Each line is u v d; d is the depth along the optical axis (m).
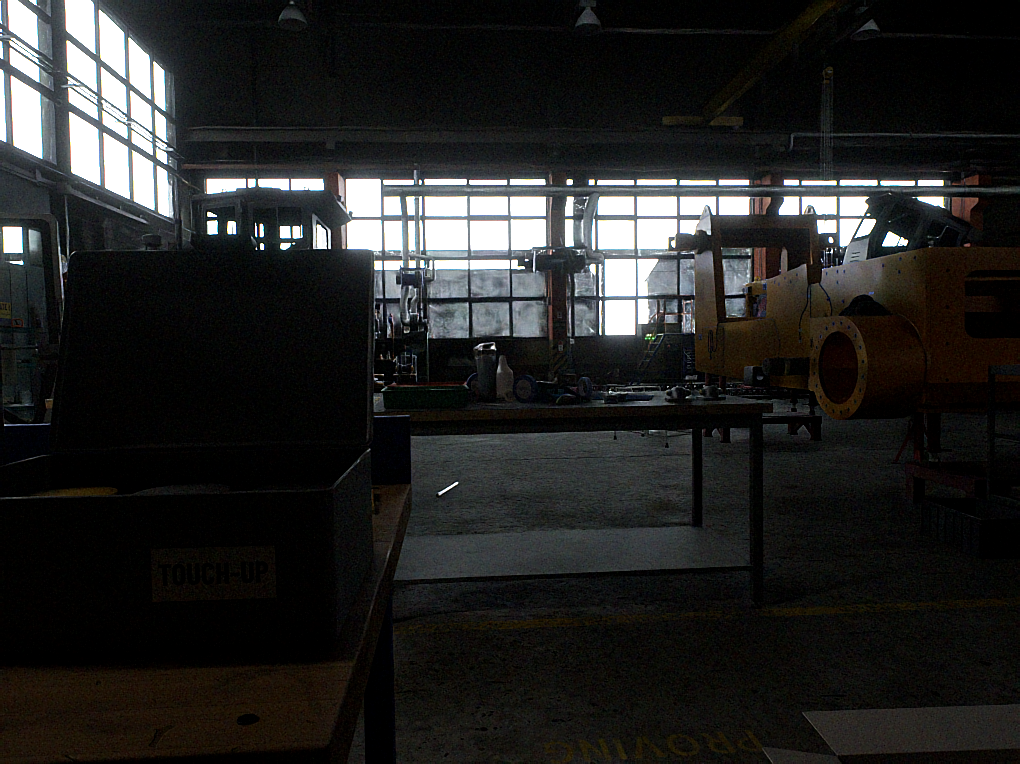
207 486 0.608
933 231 14.630
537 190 18.288
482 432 2.726
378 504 0.899
